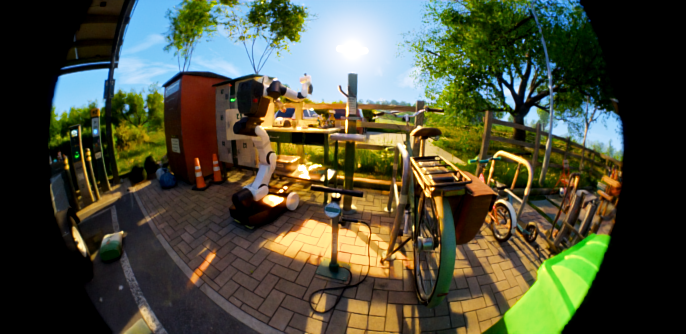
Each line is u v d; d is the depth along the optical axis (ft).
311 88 5.840
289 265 3.220
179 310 1.118
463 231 1.759
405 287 2.533
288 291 2.482
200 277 2.166
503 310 0.982
